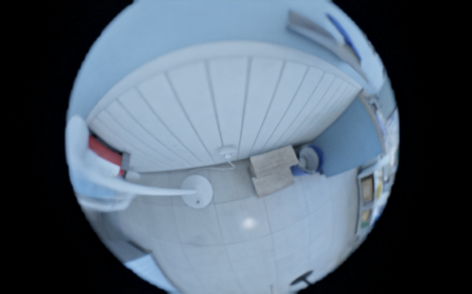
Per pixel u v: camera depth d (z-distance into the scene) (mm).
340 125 572
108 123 198
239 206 803
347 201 621
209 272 374
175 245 541
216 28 120
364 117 292
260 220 729
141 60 120
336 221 529
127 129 274
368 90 240
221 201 825
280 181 764
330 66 186
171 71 176
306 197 792
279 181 765
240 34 139
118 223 425
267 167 680
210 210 781
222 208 794
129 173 571
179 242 572
